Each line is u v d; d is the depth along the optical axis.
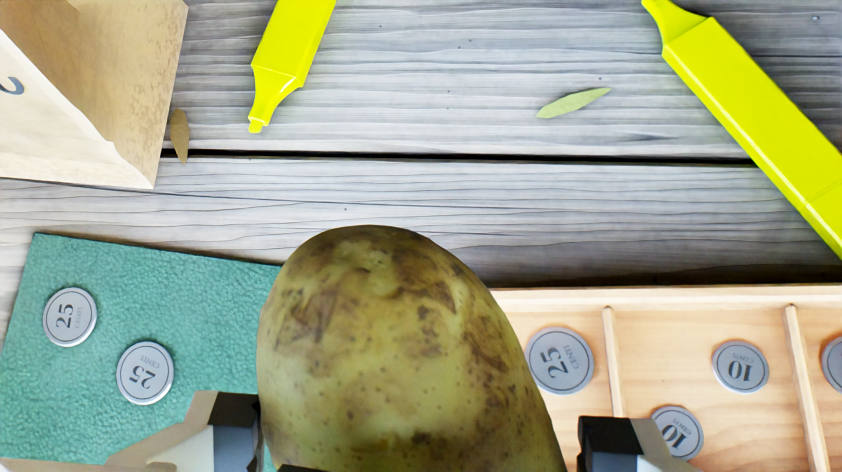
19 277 0.476
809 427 0.353
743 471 0.363
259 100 0.473
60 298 0.460
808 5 0.433
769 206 0.403
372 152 0.461
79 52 0.421
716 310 0.387
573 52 0.452
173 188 0.475
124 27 0.456
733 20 0.439
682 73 0.428
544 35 0.459
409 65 0.470
